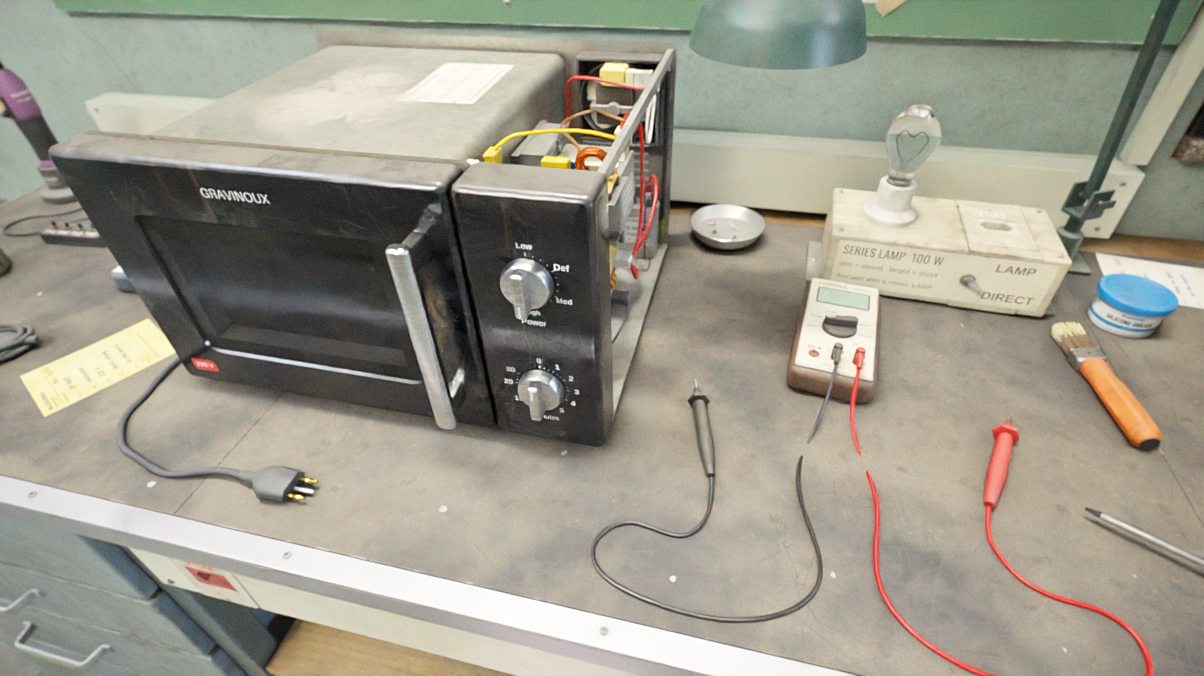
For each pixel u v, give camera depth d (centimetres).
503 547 52.8
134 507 57.1
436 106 60.7
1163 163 82.7
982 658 44.8
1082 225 78.7
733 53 49.8
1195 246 86.4
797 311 77.0
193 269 58.9
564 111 76.2
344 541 53.7
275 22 101.0
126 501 57.7
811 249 87.0
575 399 54.9
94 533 57.4
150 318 79.9
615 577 50.4
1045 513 53.8
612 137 53.8
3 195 145.8
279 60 105.2
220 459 61.3
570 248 44.5
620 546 52.6
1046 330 72.8
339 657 86.8
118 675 103.6
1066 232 79.8
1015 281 71.8
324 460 60.8
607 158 47.6
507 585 50.2
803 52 48.2
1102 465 57.6
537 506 55.9
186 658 84.3
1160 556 50.4
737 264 85.6
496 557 52.1
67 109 123.9
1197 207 85.1
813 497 55.8
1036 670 44.0
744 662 45.0
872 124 88.6
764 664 44.8
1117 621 46.3
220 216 51.1
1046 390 65.3
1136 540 51.6
